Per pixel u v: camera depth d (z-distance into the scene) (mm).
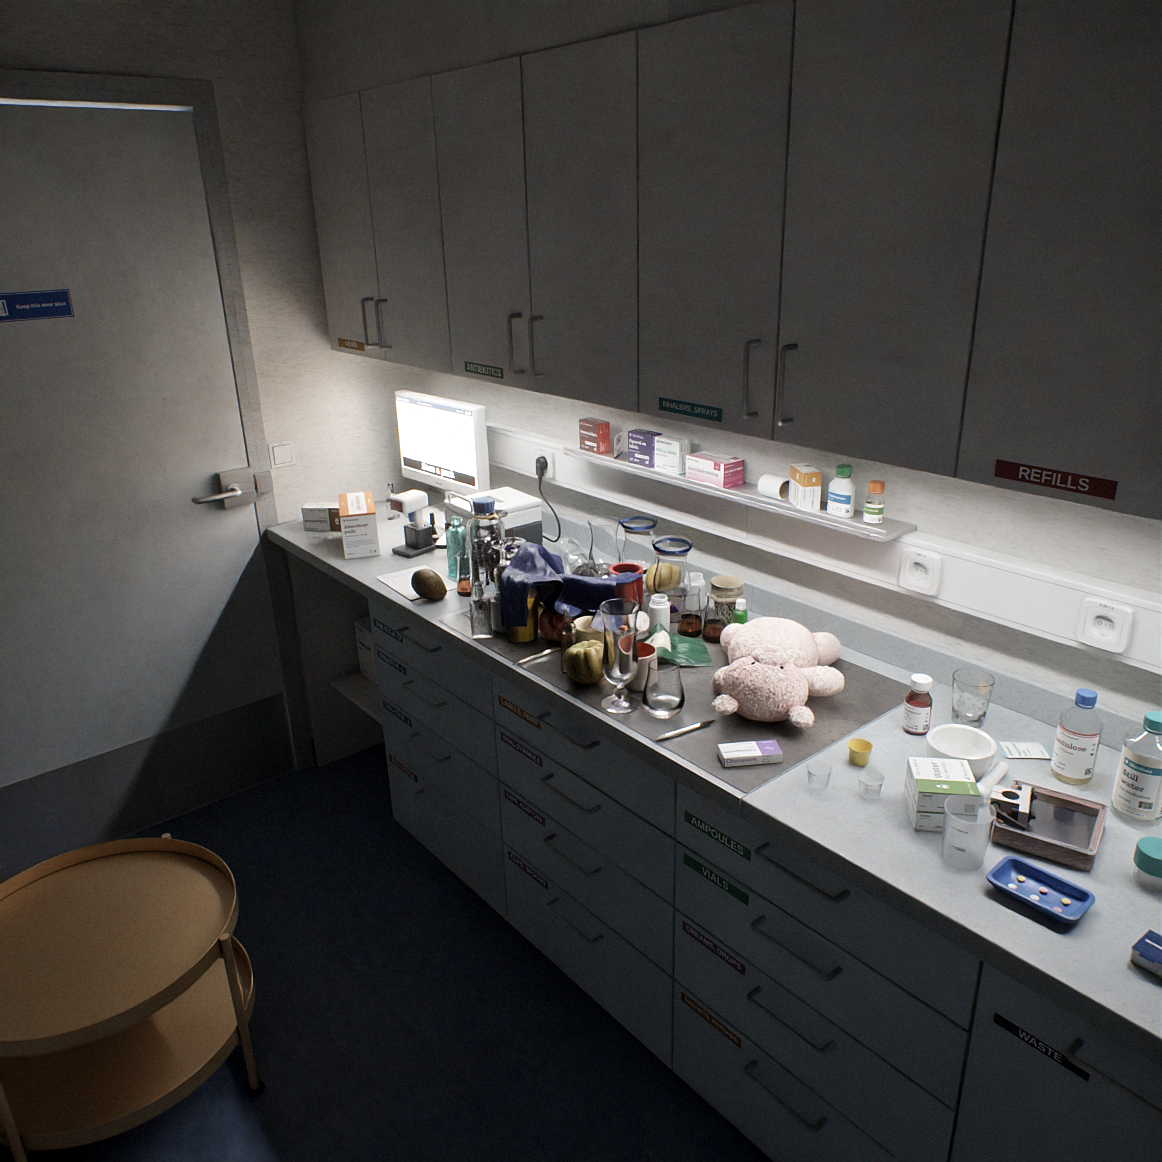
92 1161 1970
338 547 2810
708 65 1603
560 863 2159
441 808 2588
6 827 2744
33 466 2539
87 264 2493
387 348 2668
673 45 1648
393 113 2371
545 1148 1973
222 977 2231
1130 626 1573
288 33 2670
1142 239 1171
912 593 1895
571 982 2394
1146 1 1105
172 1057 2022
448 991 2376
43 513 2585
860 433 1556
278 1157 1969
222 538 2925
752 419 1726
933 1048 1428
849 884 1476
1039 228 1260
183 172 2580
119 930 2043
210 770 3108
